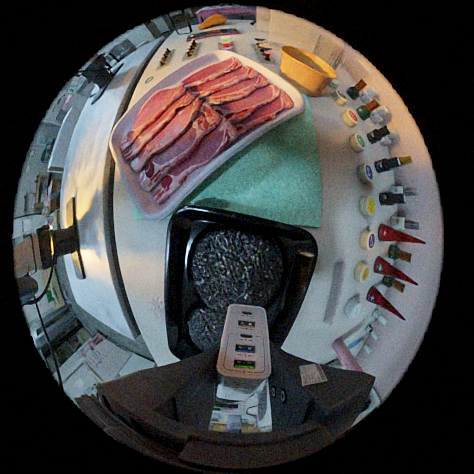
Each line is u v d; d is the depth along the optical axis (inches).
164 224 6.47
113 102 4.97
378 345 4.28
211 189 5.90
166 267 5.37
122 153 5.45
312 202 5.54
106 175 6.26
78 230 6.96
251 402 8.88
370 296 5.46
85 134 5.59
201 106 4.58
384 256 5.35
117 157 5.04
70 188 6.59
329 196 5.48
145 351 49.79
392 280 4.42
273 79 3.95
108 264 6.87
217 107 4.77
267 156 5.44
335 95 3.74
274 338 6.03
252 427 19.22
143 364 44.70
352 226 5.52
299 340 6.83
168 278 5.48
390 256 4.91
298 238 5.24
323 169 5.31
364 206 4.79
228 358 2.35
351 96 3.42
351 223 5.50
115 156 5.01
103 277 7.12
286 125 5.05
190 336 7.37
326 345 6.79
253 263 5.79
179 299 6.52
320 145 5.10
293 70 3.04
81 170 6.14
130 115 4.89
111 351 43.89
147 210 5.41
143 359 48.04
